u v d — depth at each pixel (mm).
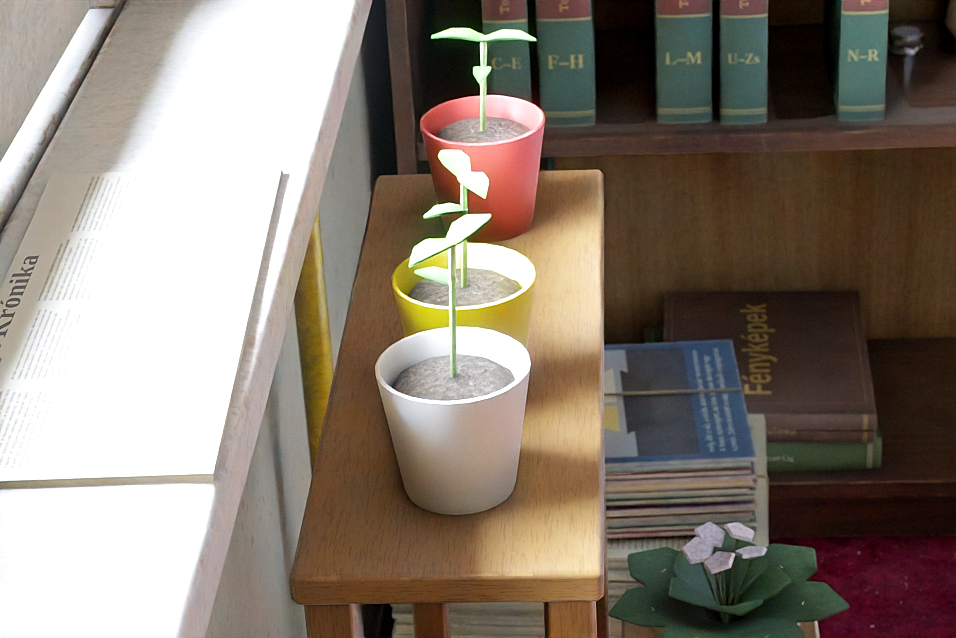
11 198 1001
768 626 1275
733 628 1280
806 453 2224
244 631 1371
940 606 2172
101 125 1066
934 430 2293
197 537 748
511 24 2052
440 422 948
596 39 2292
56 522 759
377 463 1020
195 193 981
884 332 2467
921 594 2191
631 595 1302
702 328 2369
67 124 1069
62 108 1094
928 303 2447
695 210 2408
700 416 1910
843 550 2265
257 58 1134
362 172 2037
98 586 724
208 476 775
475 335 999
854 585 2210
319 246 1431
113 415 813
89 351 857
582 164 2388
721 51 2051
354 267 1962
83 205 976
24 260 931
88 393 828
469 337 1000
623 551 1872
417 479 975
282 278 923
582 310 1142
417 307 1025
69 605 715
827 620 2161
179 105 1083
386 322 1141
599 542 957
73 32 1112
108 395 826
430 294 1047
